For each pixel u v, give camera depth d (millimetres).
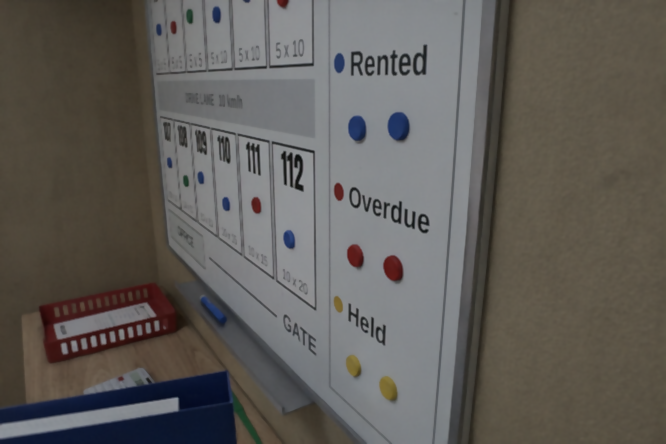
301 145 705
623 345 361
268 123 786
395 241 555
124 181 1640
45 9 1402
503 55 407
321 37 619
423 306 531
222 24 886
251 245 927
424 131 489
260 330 955
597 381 383
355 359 661
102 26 1494
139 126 1624
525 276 428
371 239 594
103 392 617
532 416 443
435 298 513
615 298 361
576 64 359
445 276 495
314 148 676
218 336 987
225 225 1035
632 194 340
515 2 394
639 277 344
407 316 557
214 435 598
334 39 596
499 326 462
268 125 787
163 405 609
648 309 341
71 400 607
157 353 1300
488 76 406
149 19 1315
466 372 485
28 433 556
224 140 964
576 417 404
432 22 457
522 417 453
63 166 1528
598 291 372
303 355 807
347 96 591
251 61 805
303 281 765
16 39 1381
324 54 619
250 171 877
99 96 1537
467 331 473
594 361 383
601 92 347
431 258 509
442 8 444
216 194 1054
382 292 591
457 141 454
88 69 1502
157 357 1281
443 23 445
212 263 1154
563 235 391
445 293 499
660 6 305
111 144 1590
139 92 1599
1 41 1362
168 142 1329
